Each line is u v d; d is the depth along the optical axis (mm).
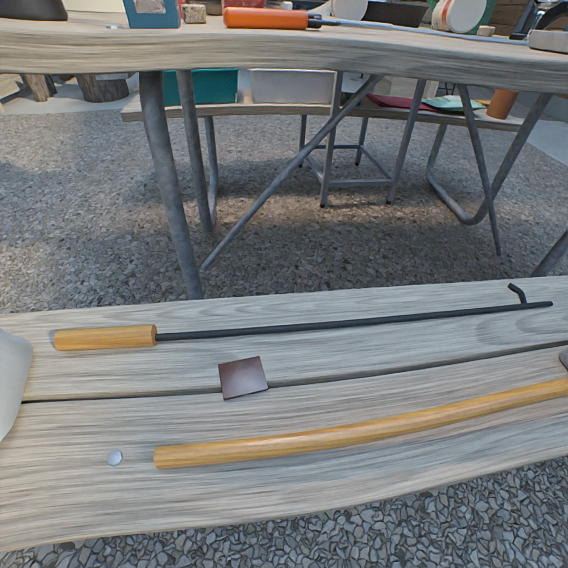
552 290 491
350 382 362
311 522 605
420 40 406
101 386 338
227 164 1680
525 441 315
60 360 355
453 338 411
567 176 1997
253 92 1078
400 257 1205
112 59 302
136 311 415
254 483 283
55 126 2139
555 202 1684
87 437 298
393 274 1136
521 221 1486
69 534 241
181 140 1920
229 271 1102
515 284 495
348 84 3359
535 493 646
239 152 1798
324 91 1102
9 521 244
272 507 269
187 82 753
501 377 371
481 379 369
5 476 266
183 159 1716
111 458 283
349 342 400
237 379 350
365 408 341
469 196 1615
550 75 370
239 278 1081
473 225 1412
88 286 1021
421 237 1307
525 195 1706
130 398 333
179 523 254
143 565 534
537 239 1382
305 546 573
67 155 1766
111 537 559
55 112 2381
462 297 466
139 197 1422
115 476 275
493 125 1243
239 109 1095
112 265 1097
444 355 392
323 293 455
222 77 1014
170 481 278
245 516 262
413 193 1573
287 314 426
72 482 268
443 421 296
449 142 2213
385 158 1863
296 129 2122
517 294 478
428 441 316
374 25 396
